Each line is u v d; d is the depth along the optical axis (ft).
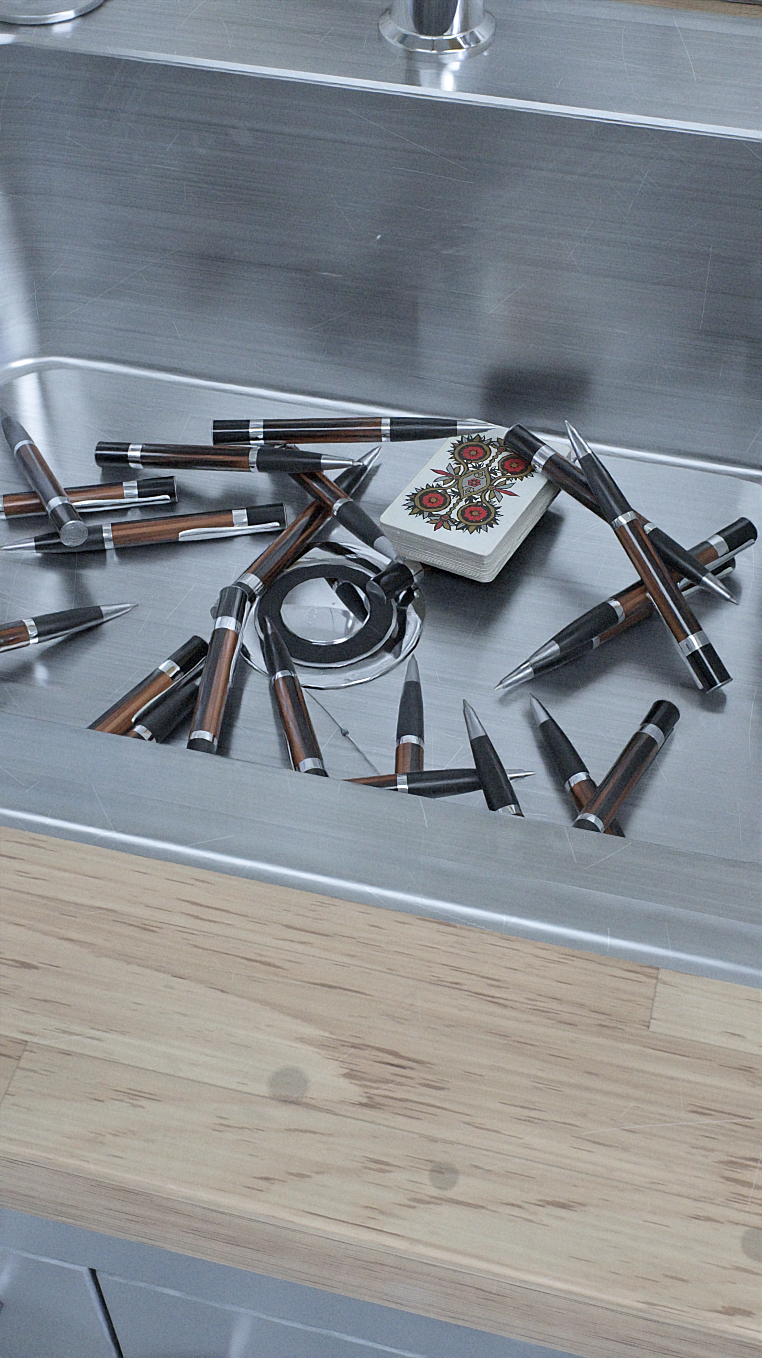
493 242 2.528
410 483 2.553
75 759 1.591
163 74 2.474
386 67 2.431
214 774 1.579
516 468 2.563
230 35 2.494
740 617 2.483
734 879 1.498
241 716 2.361
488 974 1.444
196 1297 1.880
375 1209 1.306
